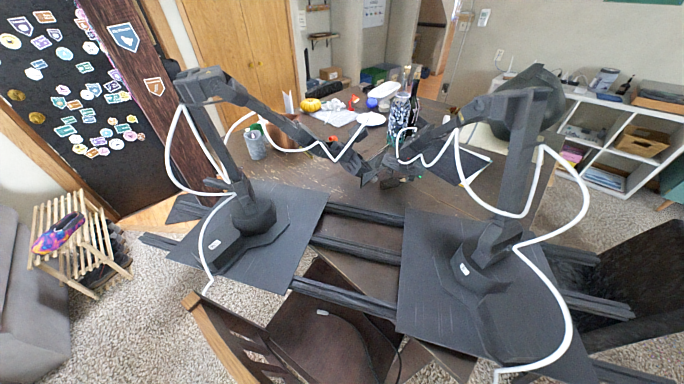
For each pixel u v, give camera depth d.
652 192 2.084
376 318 0.795
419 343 0.495
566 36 2.063
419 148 0.639
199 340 1.280
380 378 0.669
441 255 0.605
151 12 1.515
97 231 1.664
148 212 2.047
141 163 1.898
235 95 0.429
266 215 0.653
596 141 2.040
